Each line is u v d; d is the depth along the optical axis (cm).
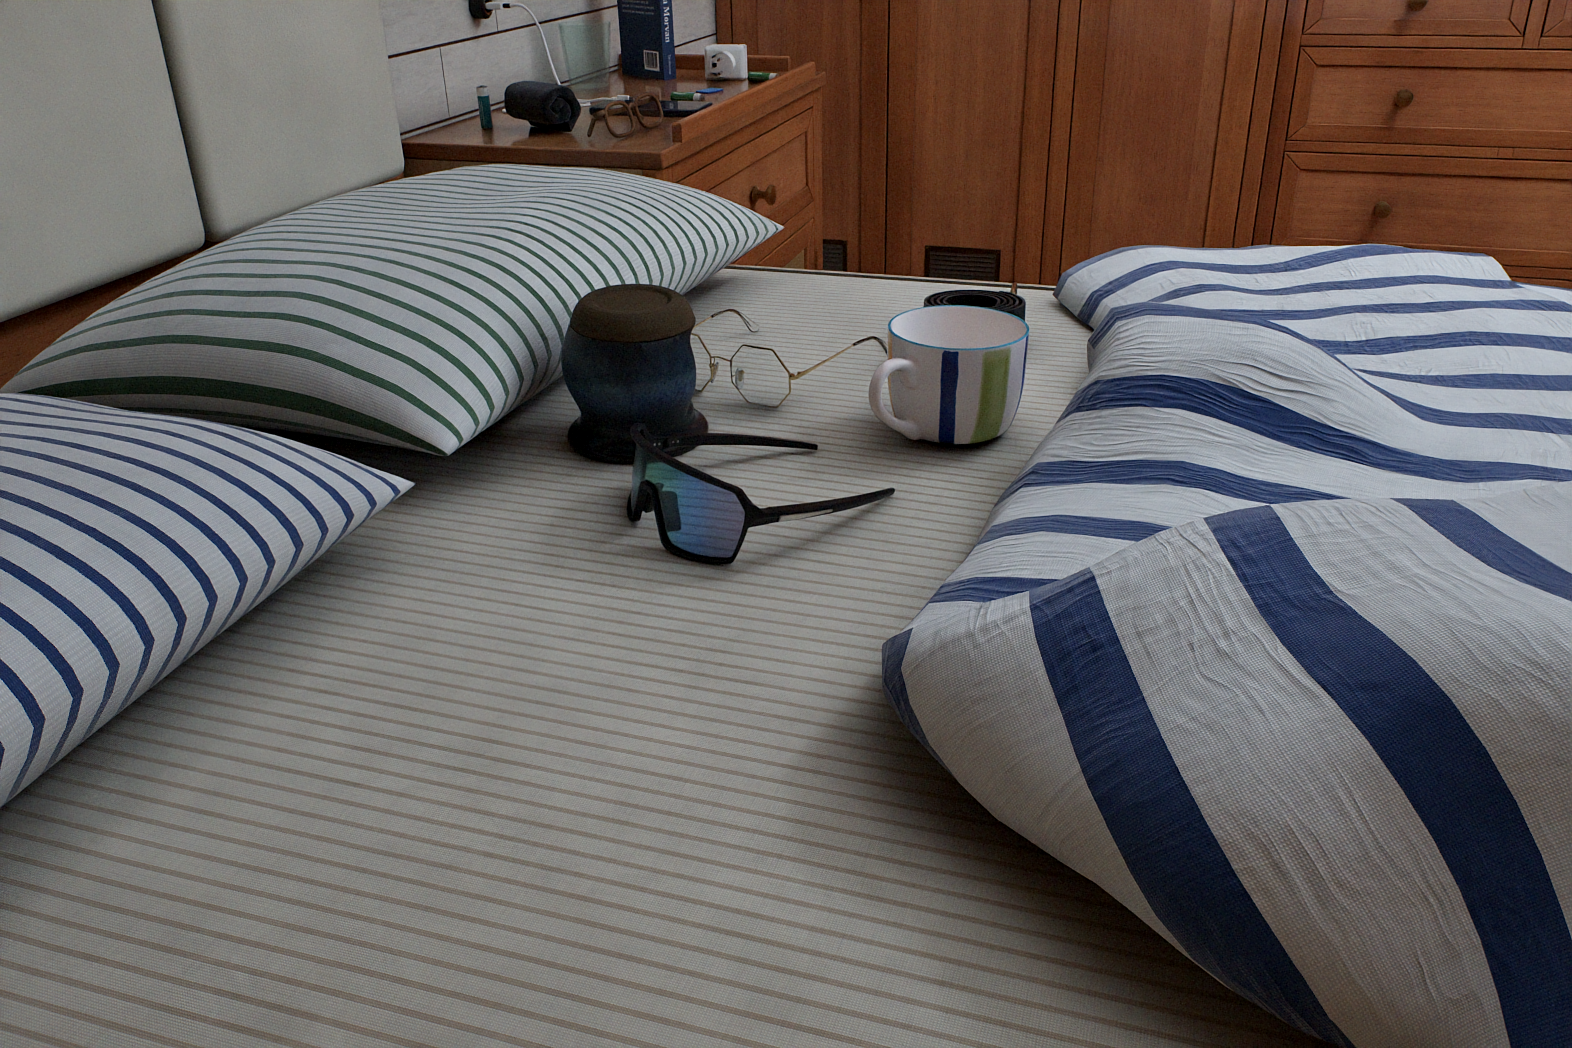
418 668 67.1
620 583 75.0
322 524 71.0
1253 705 46.7
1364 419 76.1
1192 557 53.4
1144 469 73.9
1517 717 42.0
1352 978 41.9
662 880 52.6
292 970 48.5
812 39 238.9
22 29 97.7
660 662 67.4
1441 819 42.5
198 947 49.7
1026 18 225.9
